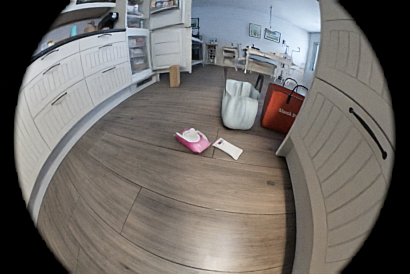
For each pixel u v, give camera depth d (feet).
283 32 6.734
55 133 0.953
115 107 3.213
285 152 1.738
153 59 4.377
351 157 0.313
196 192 1.356
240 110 1.927
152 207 1.145
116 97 3.240
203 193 1.350
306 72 8.557
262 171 1.595
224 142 1.996
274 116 2.145
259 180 1.480
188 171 1.590
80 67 1.234
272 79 8.651
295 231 0.801
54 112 0.836
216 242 0.878
